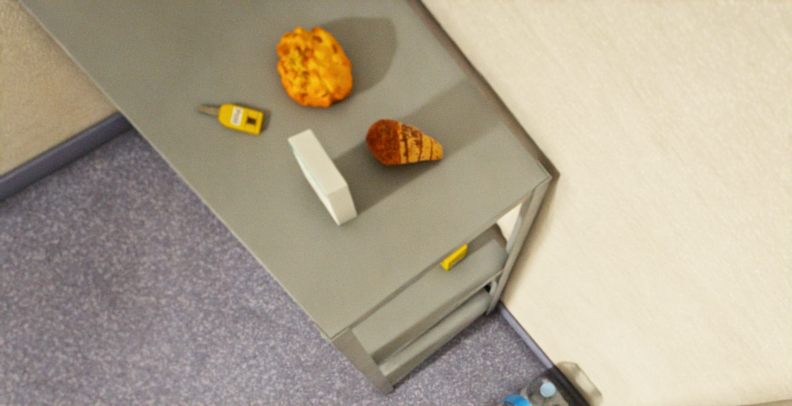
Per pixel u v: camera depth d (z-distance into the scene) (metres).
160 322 1.431
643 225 0.787
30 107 1.226
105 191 1.416
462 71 0.819
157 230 1.443
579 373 1.535
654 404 1.256
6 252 1.350
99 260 1.403
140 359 1.414
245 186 0.727
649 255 0.831
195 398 1.442
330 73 0.731
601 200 0.826
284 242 0.736
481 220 0.813
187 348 1.445
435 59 0.809
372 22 0.787
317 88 0.732
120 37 0.698
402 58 0.795
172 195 1.457
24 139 1.276
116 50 0.695
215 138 0.721
